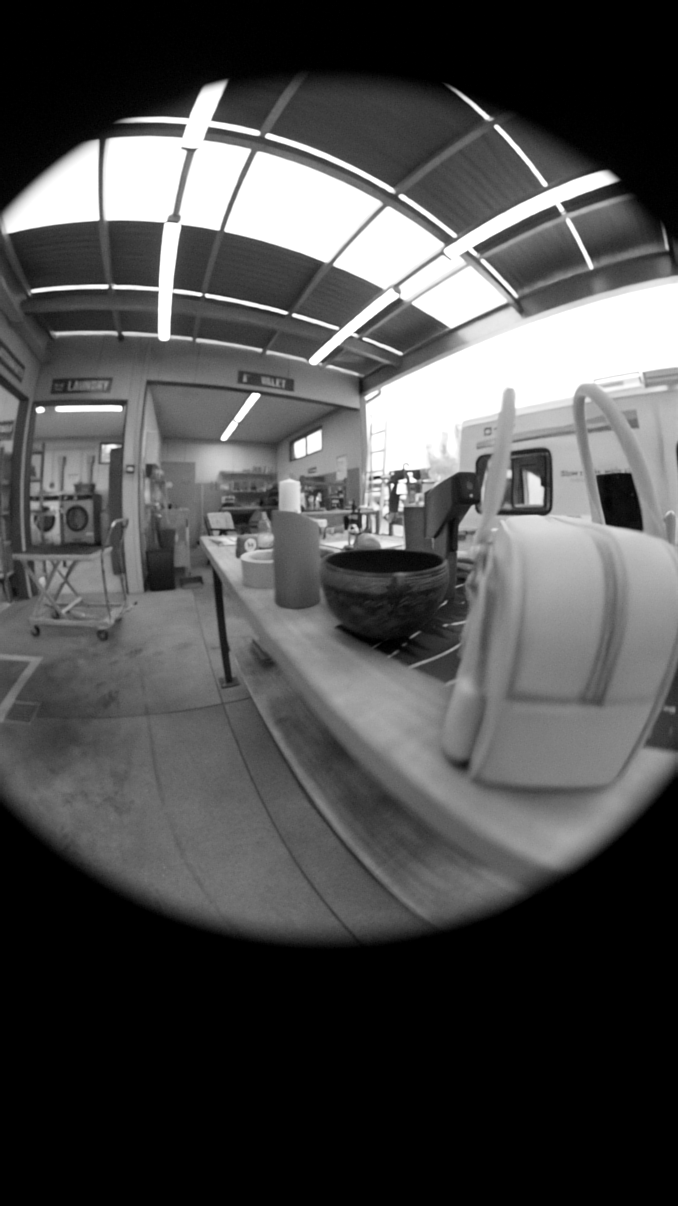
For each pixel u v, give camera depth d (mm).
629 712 55
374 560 385
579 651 76
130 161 519
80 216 746
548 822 52
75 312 1741
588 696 71
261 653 1096
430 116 417
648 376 1087
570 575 88
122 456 2488
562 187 472
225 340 2955
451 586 404
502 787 87
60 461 4474
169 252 1180
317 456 5263
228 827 459
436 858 244
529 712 84
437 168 794
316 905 218
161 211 1023
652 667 54
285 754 597
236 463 6741
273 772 720
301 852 398
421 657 249
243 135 534
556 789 70
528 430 2240
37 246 762
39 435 4080
